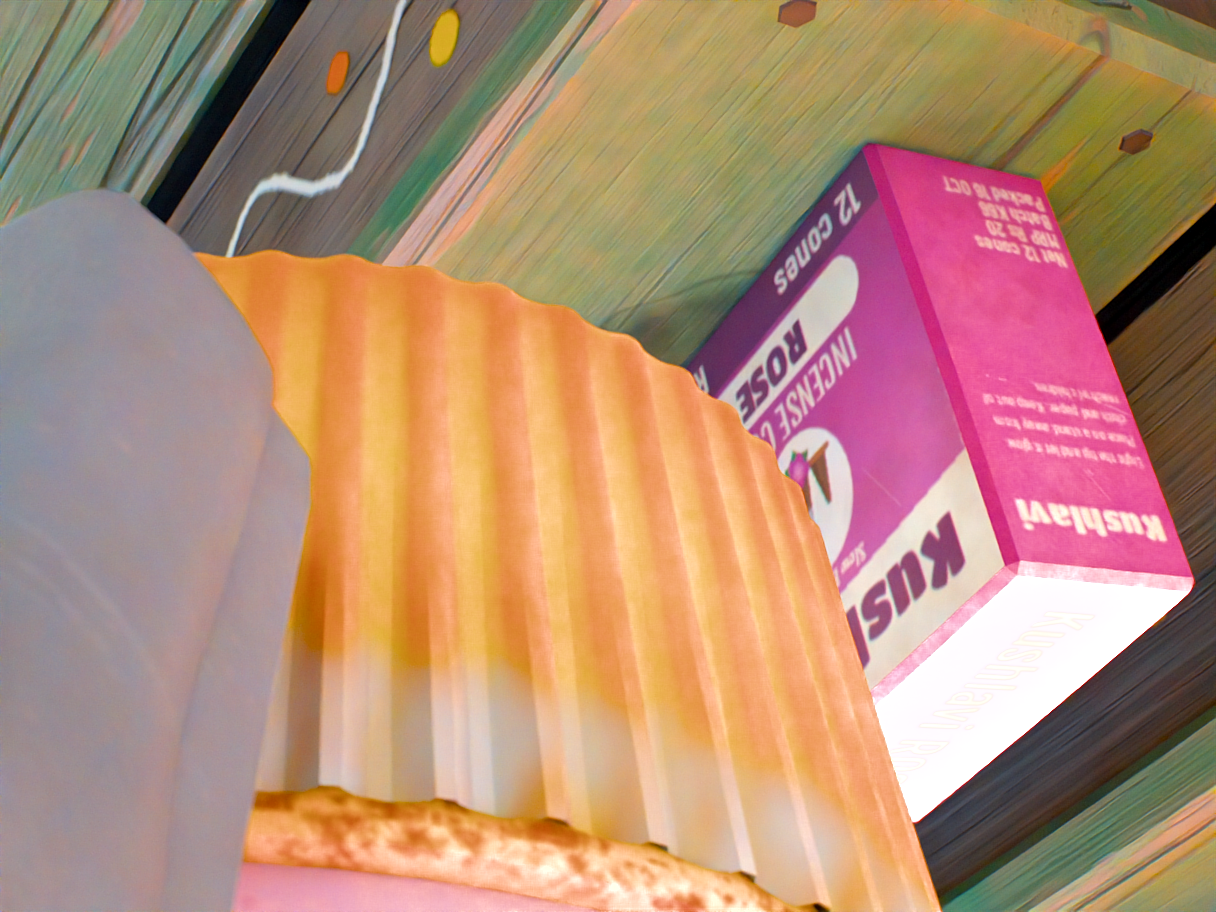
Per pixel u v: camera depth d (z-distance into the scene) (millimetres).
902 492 254
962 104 267
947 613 244
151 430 59
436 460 85
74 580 52
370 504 83
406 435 86
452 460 86
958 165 274
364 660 77
